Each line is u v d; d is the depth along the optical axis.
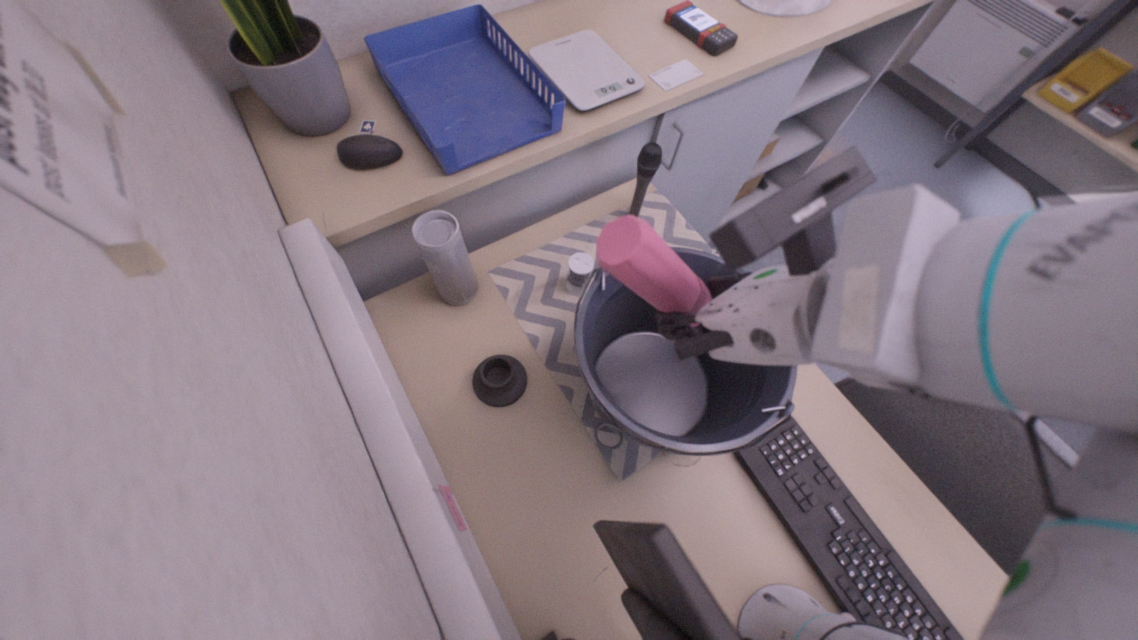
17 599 0.121
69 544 0.141
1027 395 0.176
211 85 0.688
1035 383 0.169
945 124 2.241
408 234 0.794
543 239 0.911
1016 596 0.171
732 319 0.312
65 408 0.164
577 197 0.997
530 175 0.845
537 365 0.785
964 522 0.766
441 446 0.714
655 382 0.776
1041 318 0.161
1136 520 0.156
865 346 0.200
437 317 0.819
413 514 0.447
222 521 0.212
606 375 0.777
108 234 0.238
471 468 0.701
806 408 0.773
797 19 0.985
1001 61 1.901
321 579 0.266
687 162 1.110
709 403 0.757
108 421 0.179
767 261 1.823
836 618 0.510
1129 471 0.170
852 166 0.250
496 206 0.865
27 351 0.162
